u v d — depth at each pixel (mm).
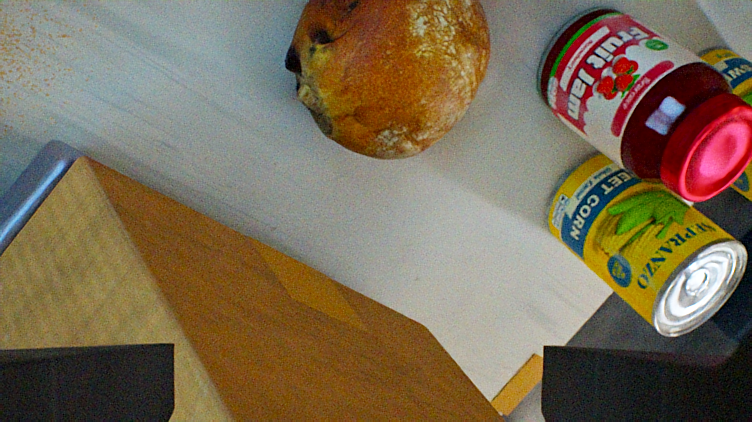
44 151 398
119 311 335
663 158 494
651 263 571
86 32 404
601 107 517
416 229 586
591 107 523
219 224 444
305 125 494
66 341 347
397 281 605
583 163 628
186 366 304
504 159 591
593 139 535
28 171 399
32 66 400
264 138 485
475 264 637
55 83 410
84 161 386
